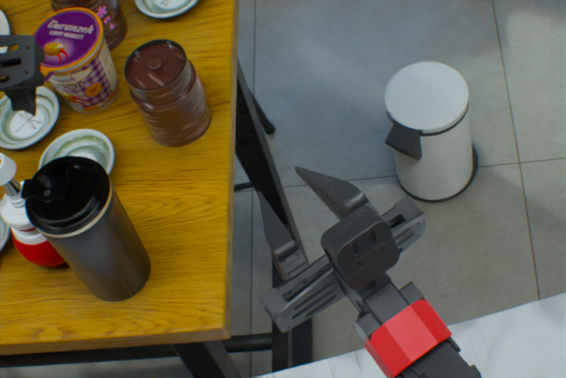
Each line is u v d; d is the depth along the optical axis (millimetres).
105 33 1277
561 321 1099
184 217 1148
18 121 1260
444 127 1972
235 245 2232
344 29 2499
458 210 2176
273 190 1831
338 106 2379
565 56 2337
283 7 2575
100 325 1095
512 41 2388
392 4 2515
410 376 778
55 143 1212
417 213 840
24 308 1124
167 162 1193
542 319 1105
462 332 1115
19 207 1063
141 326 1085
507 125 2266
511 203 2161
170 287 1104
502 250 2107
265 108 2415
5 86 899
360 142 2314
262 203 874
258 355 2085
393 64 2415
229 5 1307
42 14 1366
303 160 2317
